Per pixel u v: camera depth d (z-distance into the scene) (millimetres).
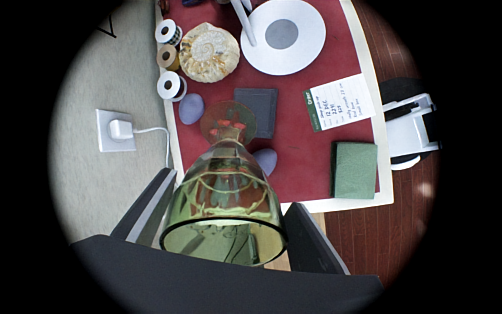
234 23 402
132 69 396
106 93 323
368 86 337
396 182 946
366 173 330
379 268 991
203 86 434
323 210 378
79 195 250
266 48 370
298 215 102
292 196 394
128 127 334
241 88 395
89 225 256
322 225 645
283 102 385
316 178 378
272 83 389
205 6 418
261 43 372
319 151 372
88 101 284
